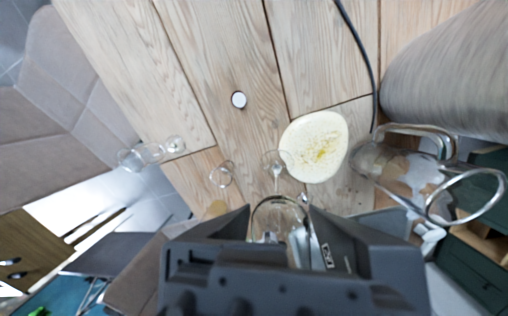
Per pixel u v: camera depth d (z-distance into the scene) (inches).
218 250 2.02
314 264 20.53
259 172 11.66
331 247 3.05
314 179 10.81
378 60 8.12
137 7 7.40
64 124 19.98
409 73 6.55
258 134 10.26
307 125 9.06
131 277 22.10
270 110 9.50
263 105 9.38
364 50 7.69
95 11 7.51
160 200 62.43
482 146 45.86
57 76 16.86
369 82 8.51
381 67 8.15
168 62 8.50
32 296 68.30
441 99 5.43
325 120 8.87
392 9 7.02
